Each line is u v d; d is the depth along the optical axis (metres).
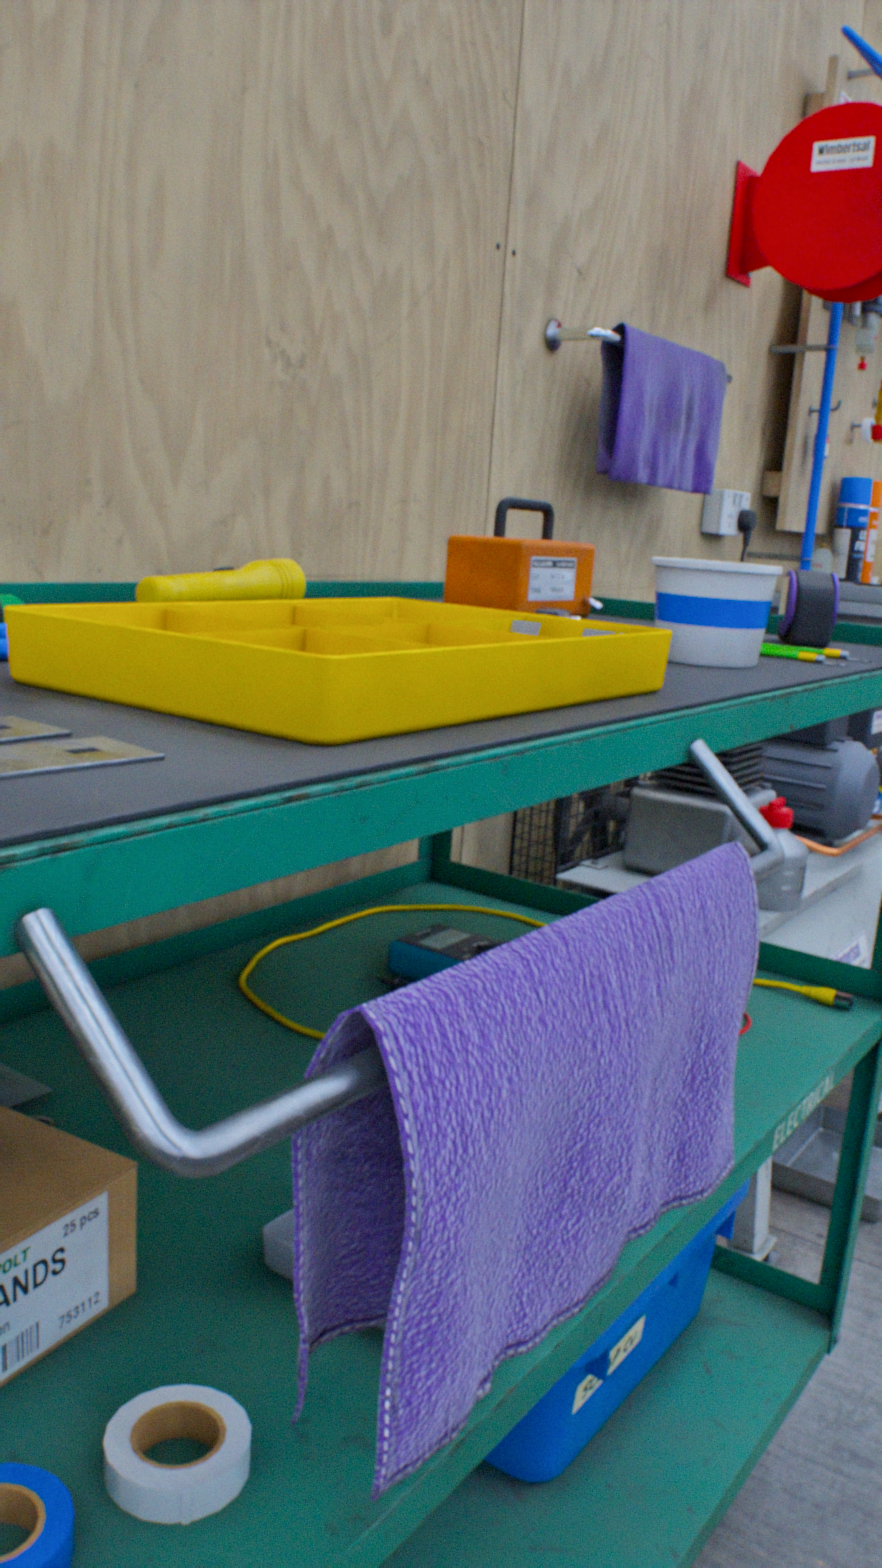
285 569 1.040
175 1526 0.512
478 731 0.512
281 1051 0.983
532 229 1.497
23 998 1.009
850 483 2.369
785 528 2.231
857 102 1.742
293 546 1.250
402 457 1.370
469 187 1.379
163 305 1.058
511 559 1.117
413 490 1.397
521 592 1.118
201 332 1.098
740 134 1.926
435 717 0.503
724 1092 0.543
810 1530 1.177
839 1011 1.148
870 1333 1.490
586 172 1.574
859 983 1.191
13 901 0.308
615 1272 0.716
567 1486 1.005
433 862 1.479
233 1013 1.051
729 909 0.541
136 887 0.341
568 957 0.429
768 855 0.611
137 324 1.039
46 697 0.524
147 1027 1.010
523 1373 0.624
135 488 1.070
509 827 1.715
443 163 1.334
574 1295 0.453
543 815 1.791
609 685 0.627
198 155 1.057
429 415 1.396
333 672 0.444
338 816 0.411
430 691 0.496
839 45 2.199
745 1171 0.875
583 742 0.547
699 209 1.854
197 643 0.477
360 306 1.266
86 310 0.994
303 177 1.165
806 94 2.105
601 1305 0.691
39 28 0.910
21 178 0.923
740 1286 1.298
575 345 1.629
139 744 0.436
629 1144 0.458
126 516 1.068
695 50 1.756
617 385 1.650
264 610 0.689
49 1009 1.031
